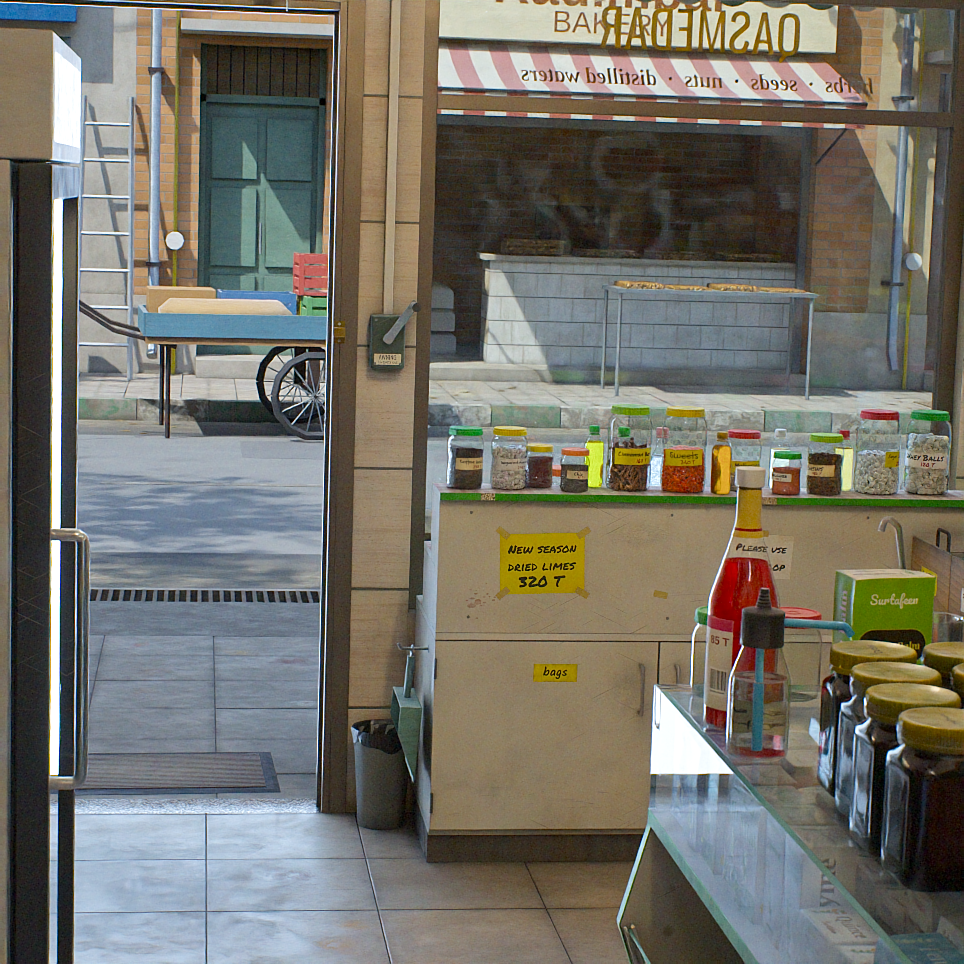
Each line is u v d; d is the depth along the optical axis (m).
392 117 5.729
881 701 2.056
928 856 1.953
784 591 5.530
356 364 5.819
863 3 5.921
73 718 3.361
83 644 2.784
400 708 5.480
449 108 5.824
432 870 5.500
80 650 2.784
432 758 5.476
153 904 5.176
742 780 2.319
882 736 2.051
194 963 4.796
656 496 5.441
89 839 5.666
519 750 5.500
